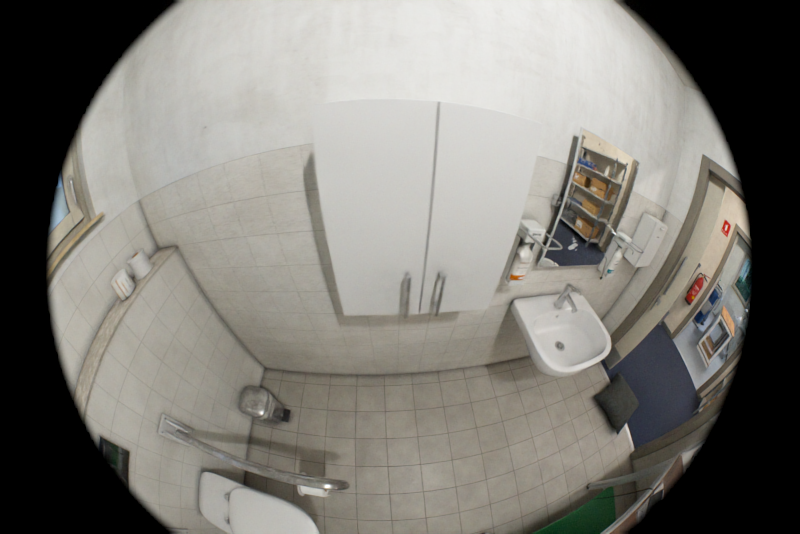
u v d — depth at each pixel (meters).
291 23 0.262
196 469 0.383
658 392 0.828
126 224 0.410
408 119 0.351
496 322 1.142
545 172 0.604
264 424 1.058
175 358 0.580
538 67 0.368
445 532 0.542
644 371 1.101
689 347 0.968
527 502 0.609
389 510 0.693
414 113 0.344
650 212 0.679
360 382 1.421
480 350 1.346
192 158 0.465
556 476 0.702
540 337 0.964
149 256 0.587
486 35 0.322
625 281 1.069
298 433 1.061
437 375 1.475
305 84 0.412
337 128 0.352
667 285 0.743
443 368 1.478
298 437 1.038
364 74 0.416
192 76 0.265
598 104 0.401
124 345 0.296
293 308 0.962
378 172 0.419
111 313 0.294
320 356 1.269
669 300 0.712
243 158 0.513
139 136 0.298
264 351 1.241
